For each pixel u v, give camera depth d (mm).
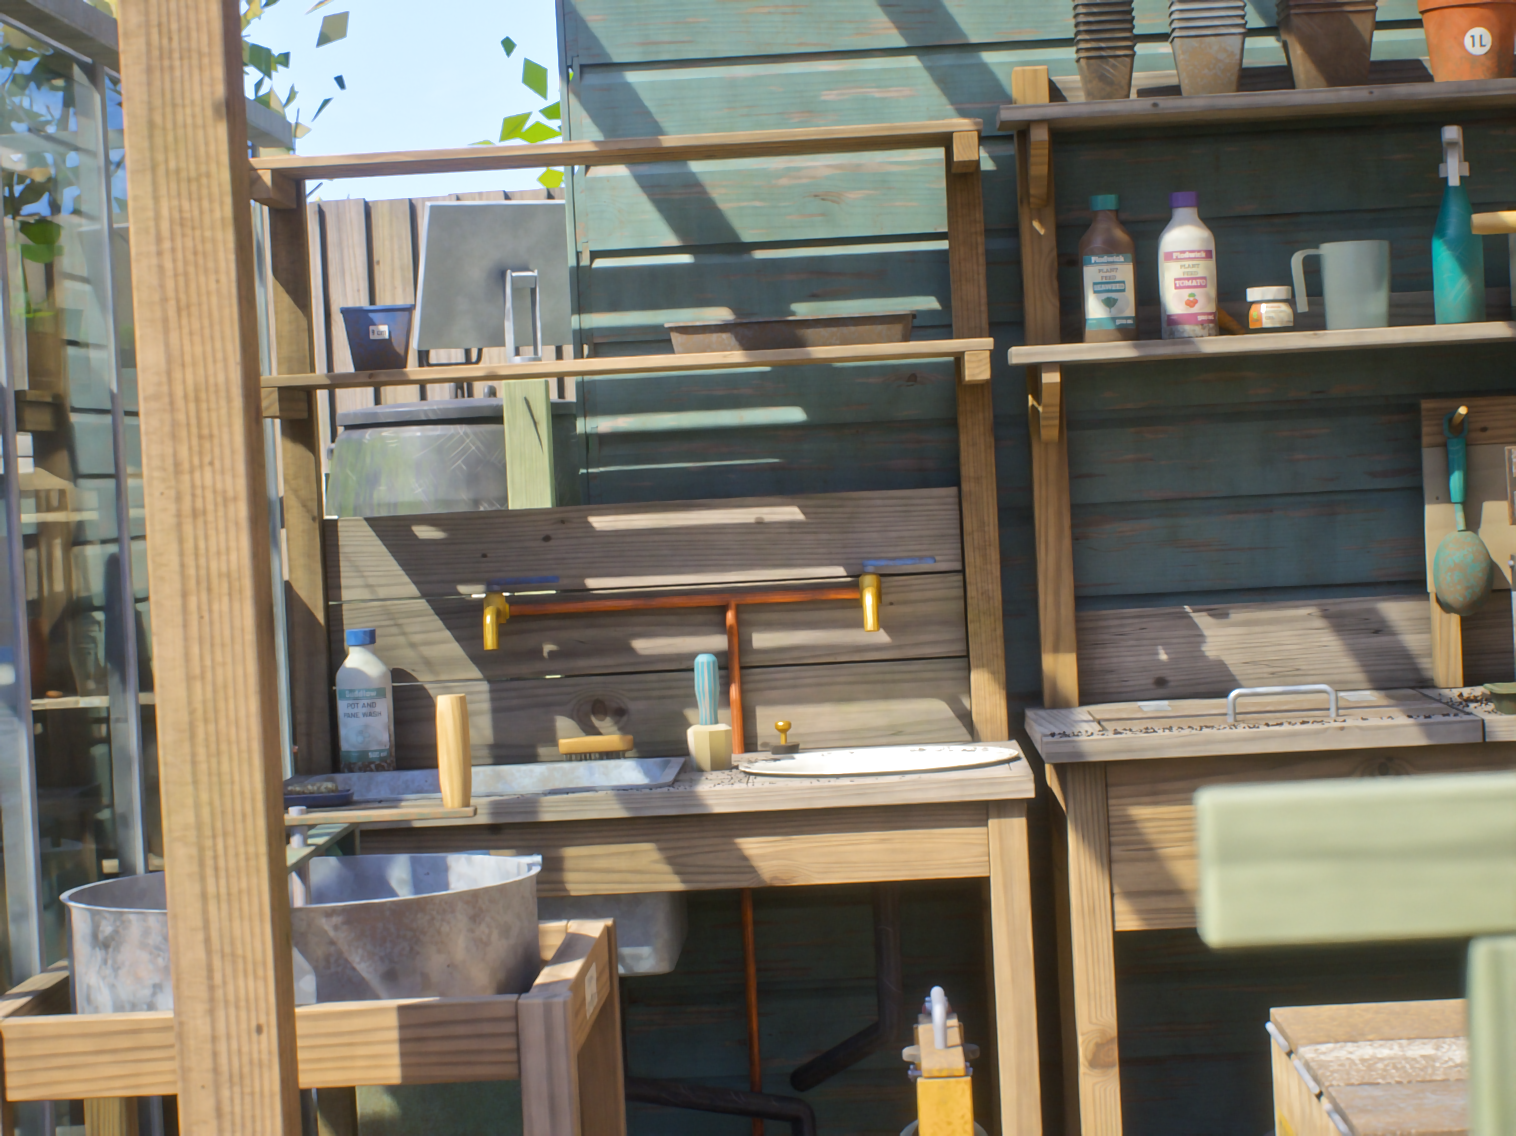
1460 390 4938
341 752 4870
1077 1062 4890
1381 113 4883
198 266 2640
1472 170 4930
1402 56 4928
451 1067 2840
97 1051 2848
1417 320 4900
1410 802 866
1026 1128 4398
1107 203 4788
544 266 6620
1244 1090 4974
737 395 4968
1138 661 4928
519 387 6551
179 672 2649
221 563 2646
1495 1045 867
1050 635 4875
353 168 4752
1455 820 865
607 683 4924
